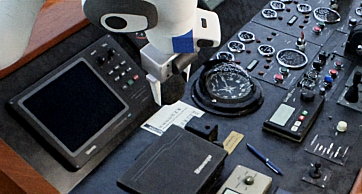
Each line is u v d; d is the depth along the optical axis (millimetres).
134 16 756
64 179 1111
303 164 1292
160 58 897
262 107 1429
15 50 806
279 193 1176
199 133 1244
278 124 1343
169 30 824
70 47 1219
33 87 1102
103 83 1235
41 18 1212
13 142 1056
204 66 1524
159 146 1146
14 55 810
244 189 1168
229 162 1254
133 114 1270
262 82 1514
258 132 1351
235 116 1379
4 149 1019
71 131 1139
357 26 1661
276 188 1182
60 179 1105
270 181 1205
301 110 1403
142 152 1134
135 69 1316
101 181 1146
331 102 1499
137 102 1290
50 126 1107
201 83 1378
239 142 1311
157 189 1067
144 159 1110
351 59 1680
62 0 1281
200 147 1179
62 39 1201
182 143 1172
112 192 1129
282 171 1262
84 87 1196
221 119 1364
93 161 1174
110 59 1269
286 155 1305
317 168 1243
